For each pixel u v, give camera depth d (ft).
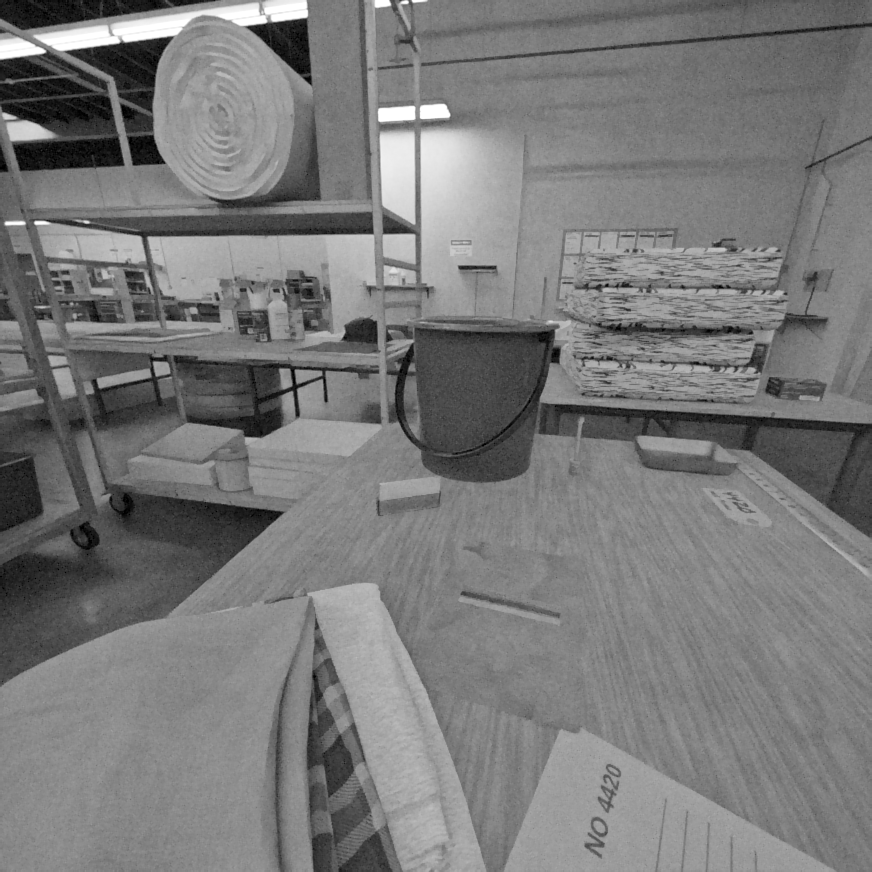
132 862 0.655
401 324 22.731
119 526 6.619
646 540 1.816
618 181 18.542
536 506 2.092
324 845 0.704
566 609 1.403
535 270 20.459
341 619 1.211
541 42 17.442
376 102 4.108
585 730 1.015
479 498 2.164
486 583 1.524
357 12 3.941
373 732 0.921
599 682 1.145
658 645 1.270
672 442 2.841
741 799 0.883
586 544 1.780
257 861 0.651
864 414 3.644
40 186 43.271
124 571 5.571
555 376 5.115
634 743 0.991
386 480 2.353
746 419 3.880
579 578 1.558
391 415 12.837
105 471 6.584
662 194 18.377
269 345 5.716
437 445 2.352
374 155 4.254
